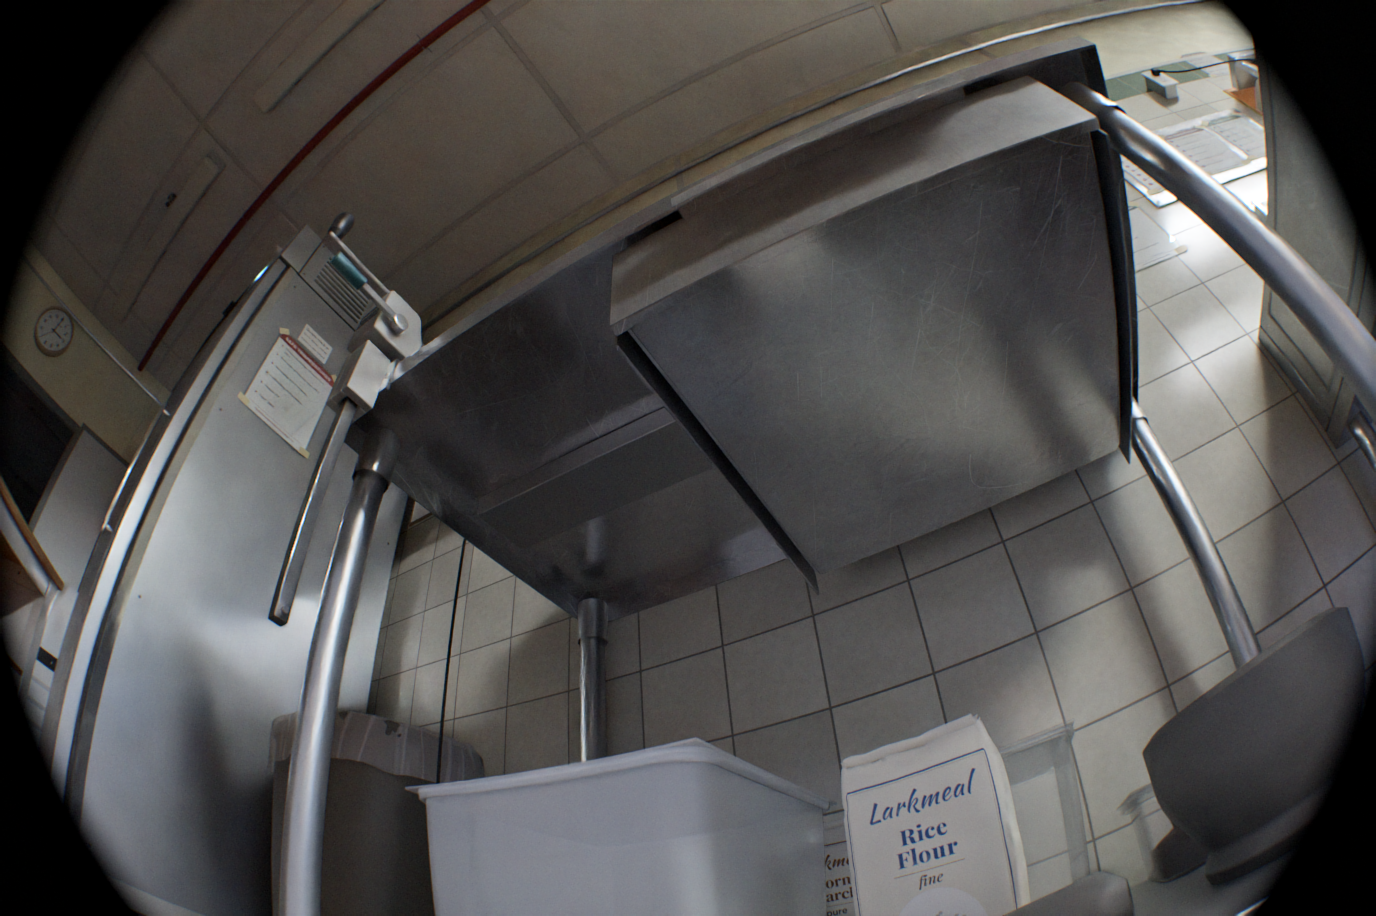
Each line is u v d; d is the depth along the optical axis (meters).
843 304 0.536
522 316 0.706
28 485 2.798
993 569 0.841
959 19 1.826
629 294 0.549
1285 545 0.584
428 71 1.886
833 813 0.757
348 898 0.650
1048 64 0.490
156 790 0.699
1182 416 0.782
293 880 0.394
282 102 1.814
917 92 0.482
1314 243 0.473
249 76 1.676
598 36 1.884
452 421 0.812
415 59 1.832
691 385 0.592
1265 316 0.691
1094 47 0.435
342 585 0.610
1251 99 1.033
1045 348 0.580
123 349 2.457
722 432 0.639
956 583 0.860
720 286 0.516
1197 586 0.649
